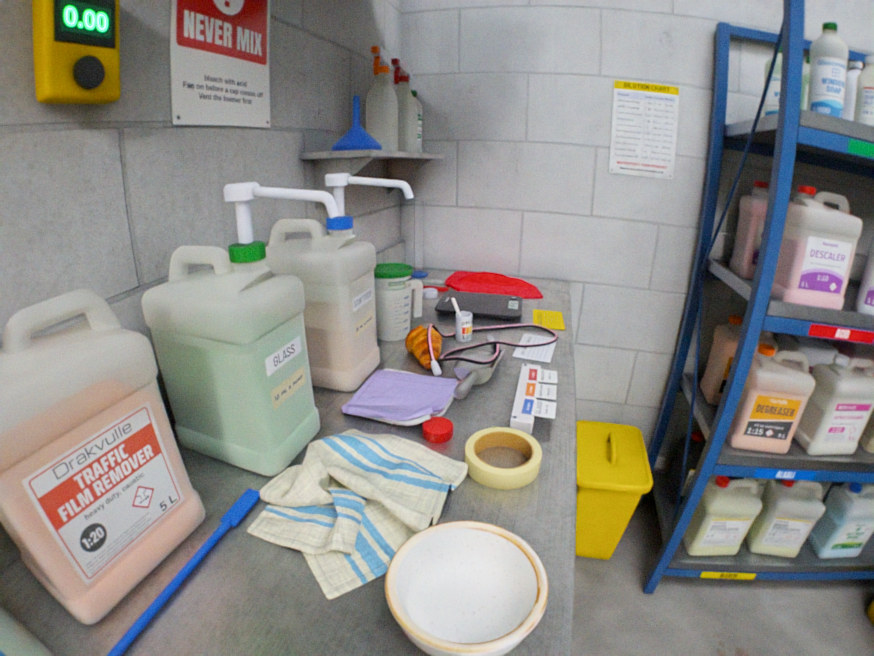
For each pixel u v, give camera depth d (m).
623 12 1.033
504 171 1.319
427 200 1.422
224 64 0.571
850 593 0.978
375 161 1.204
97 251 0.430
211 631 0.294
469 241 1.434
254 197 0.431
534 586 0.317
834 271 0.760
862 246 1.037
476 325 1.002
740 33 0.922
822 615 0.937
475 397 0.700
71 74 0.317
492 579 0.363
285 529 0.419
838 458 0.879
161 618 0.295
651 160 1.174
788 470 0.891
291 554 0.390
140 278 0.503
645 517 1.495
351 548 0.388
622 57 1.088
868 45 0.816
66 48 0.302
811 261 0.767
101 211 0.427
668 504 1.354
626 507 1.195
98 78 0.343
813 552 1.033
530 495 0.484
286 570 0.370
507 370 0.791
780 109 0.657
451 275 1.411
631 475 1.188
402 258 1.477
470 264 1.462
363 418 0.636
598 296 1.378
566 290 1.287
